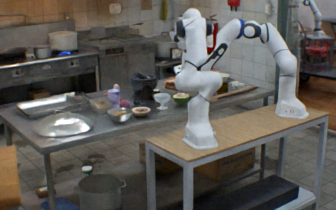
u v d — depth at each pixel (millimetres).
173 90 3348
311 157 4138
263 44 5216
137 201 3024
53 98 3085
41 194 3059
